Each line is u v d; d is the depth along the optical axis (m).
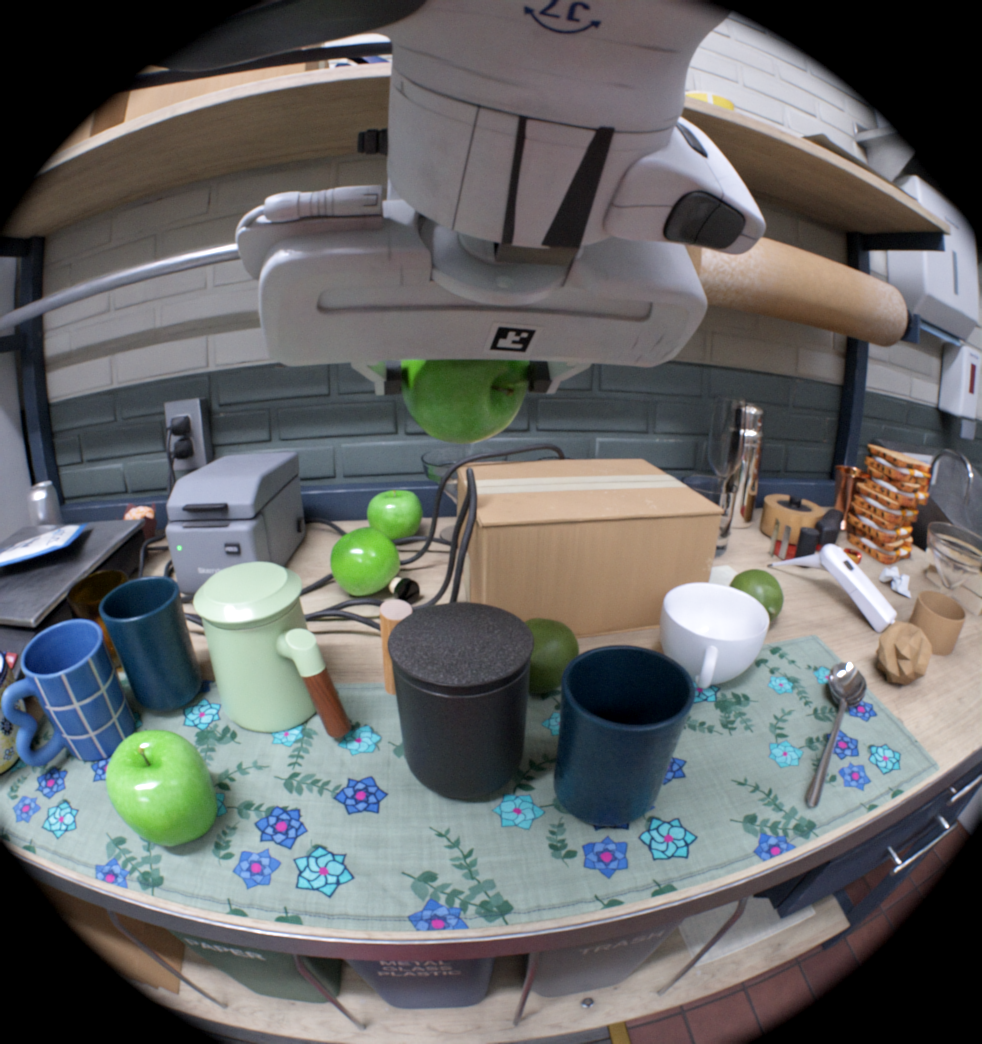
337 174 0.641
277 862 0.253
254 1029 0.509
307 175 0.631
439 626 0.308
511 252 0.140
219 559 0.538
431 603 0.549
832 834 0.248
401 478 0.846
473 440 0.292
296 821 0.288
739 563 0.663
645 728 0.241
